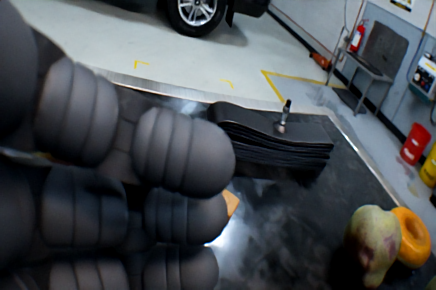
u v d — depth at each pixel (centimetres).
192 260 6.4
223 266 16.4
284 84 273.3
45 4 222.3
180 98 37.1
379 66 290.6
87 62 172.9
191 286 5.8
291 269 17.1
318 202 25.8
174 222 5.9
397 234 14.5
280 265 17.4
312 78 324.3
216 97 41.1
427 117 199.7
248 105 42.3
